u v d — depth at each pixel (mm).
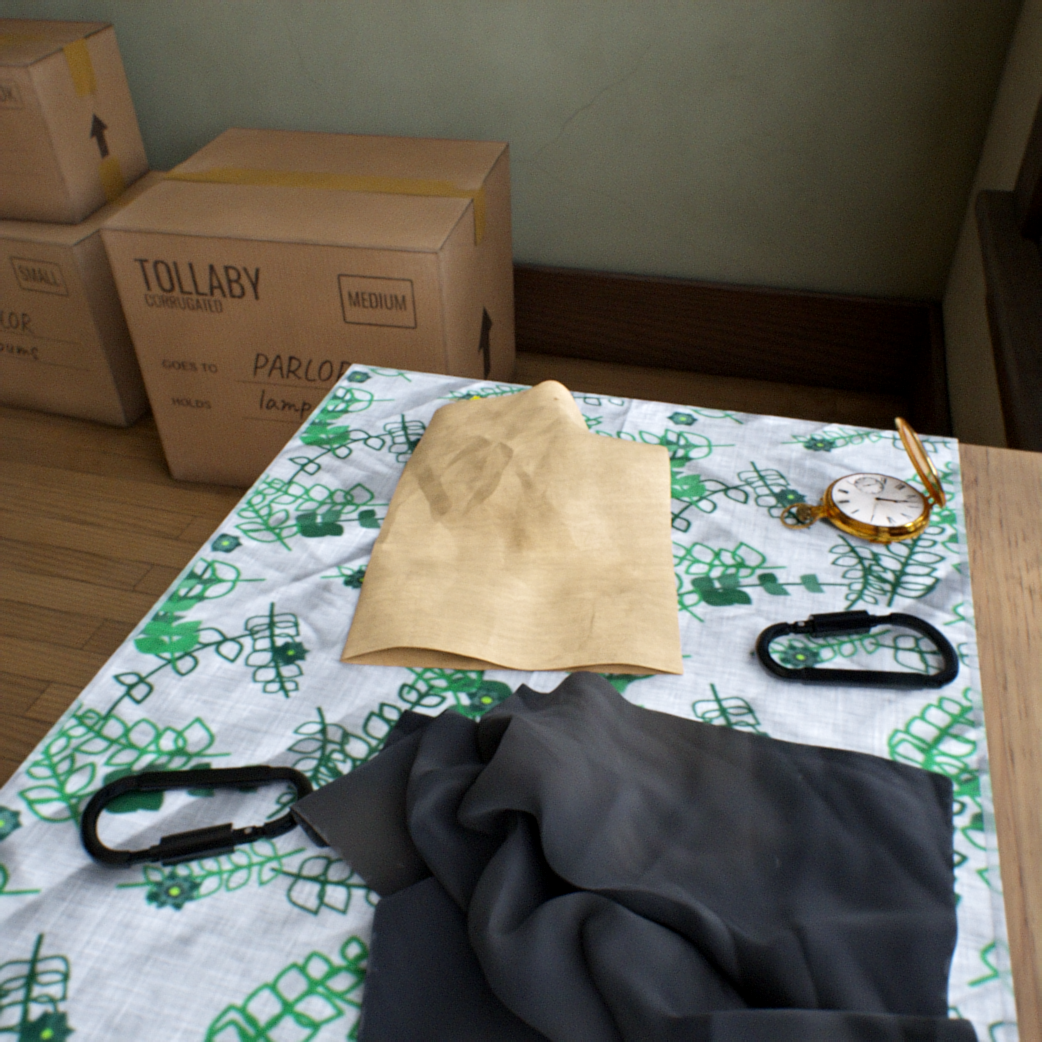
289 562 473
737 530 485
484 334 1554
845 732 388
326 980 316
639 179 1664
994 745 384
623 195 1687
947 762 377
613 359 1855
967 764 376
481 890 308
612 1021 281
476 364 1523
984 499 502
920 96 1485
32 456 1656
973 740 384
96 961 323
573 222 1738
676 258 1727
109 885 344
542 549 470
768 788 367
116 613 1360
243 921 332
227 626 440
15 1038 305
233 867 348
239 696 408
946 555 468
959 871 342
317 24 1656
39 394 1736
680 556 471
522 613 440
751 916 320
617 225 1720
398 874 341
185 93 1790
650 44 1539
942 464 524
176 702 407
